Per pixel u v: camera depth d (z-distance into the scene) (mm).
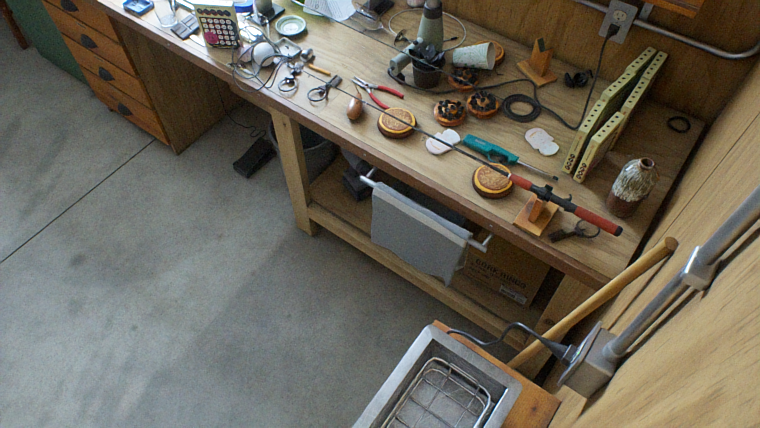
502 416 940
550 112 1604
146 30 1855
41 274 2359
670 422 395
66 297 2298
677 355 483
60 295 2303
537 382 2077
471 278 2044
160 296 2294
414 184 1505
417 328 2201
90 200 2569
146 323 2229
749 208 453
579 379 783
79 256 2405
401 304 2259
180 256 2398
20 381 2107
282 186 2598
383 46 1773
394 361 2129
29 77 3032
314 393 2066
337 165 2369
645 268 909
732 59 1394
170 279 2337
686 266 526
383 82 1682
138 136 2784
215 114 2783
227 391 2075
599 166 1493
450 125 1576
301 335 2192
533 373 2032
